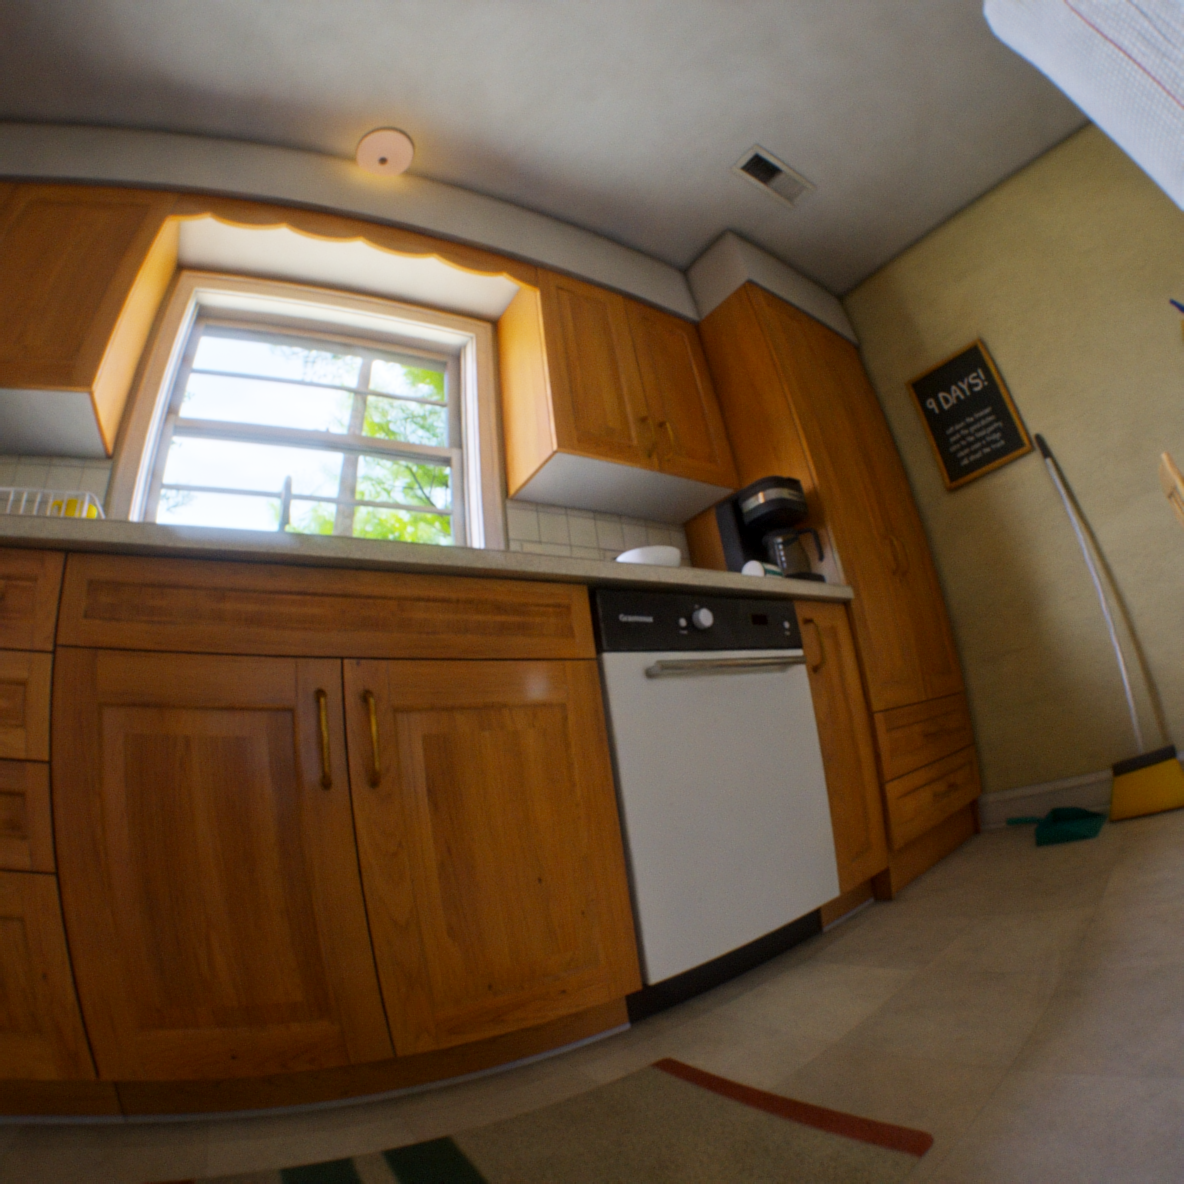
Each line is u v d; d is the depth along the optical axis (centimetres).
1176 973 44.0
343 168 141.9
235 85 103.6
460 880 80.1
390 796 78.9
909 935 105.5
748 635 129.2
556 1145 52.4
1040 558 168.2
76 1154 30.2
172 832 59.5
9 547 55.1
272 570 79.3
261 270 150.1
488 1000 74.8
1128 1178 19.7
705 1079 66.3
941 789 159.7
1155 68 7.2
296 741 74.1
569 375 168.3
